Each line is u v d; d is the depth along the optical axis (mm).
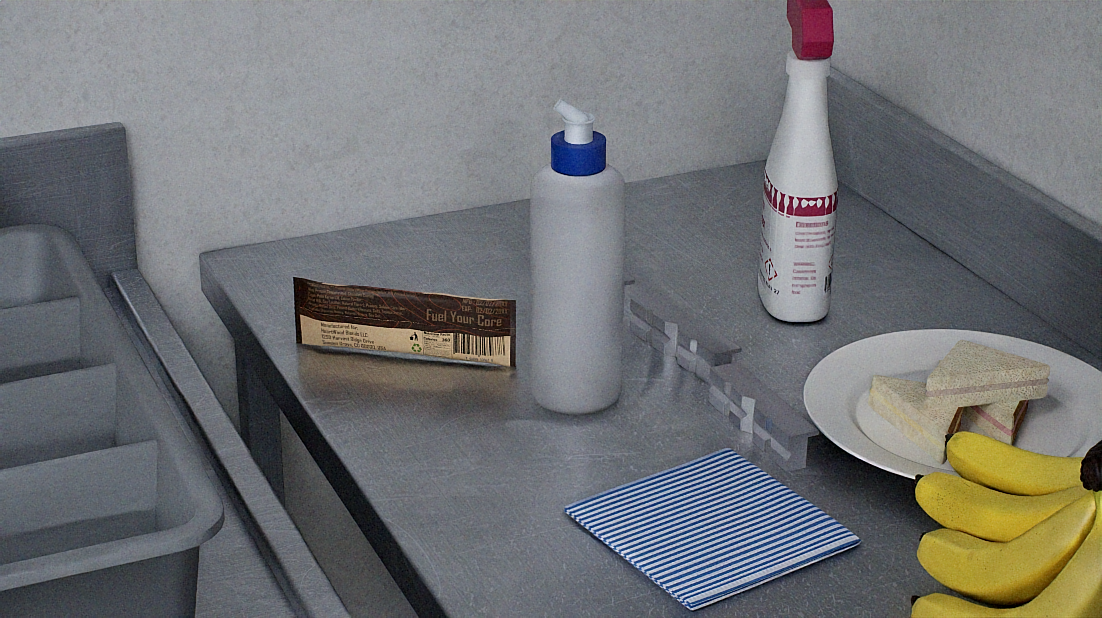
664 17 1988
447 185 1965
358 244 1882
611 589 1381
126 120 1805
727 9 2014
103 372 1508
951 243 1862
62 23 1745
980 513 1358
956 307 1775
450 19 1894
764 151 2102
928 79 1890
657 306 1702
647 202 1976
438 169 1954
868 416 1584
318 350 1691
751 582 1380
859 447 1515
